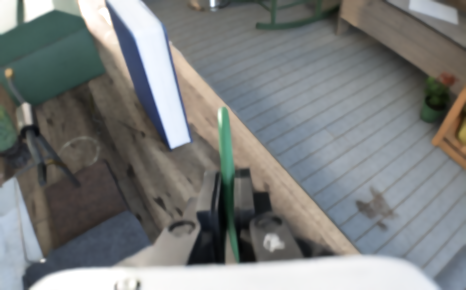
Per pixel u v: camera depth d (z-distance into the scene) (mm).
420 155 1540
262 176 473
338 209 1389
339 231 411
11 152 483
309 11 2454
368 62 2022
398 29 1733
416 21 1597
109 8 403
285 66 2024
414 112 1727
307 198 446
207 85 605
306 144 1626
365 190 1439
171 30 2370
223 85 1938
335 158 1562
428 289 56
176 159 500
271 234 95
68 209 431
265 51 2134
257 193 134
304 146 1619
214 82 1960
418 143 1588
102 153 515
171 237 97
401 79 1908
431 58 1626
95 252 375
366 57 2056
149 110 502
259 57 2095
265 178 470
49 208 452
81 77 621
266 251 87
